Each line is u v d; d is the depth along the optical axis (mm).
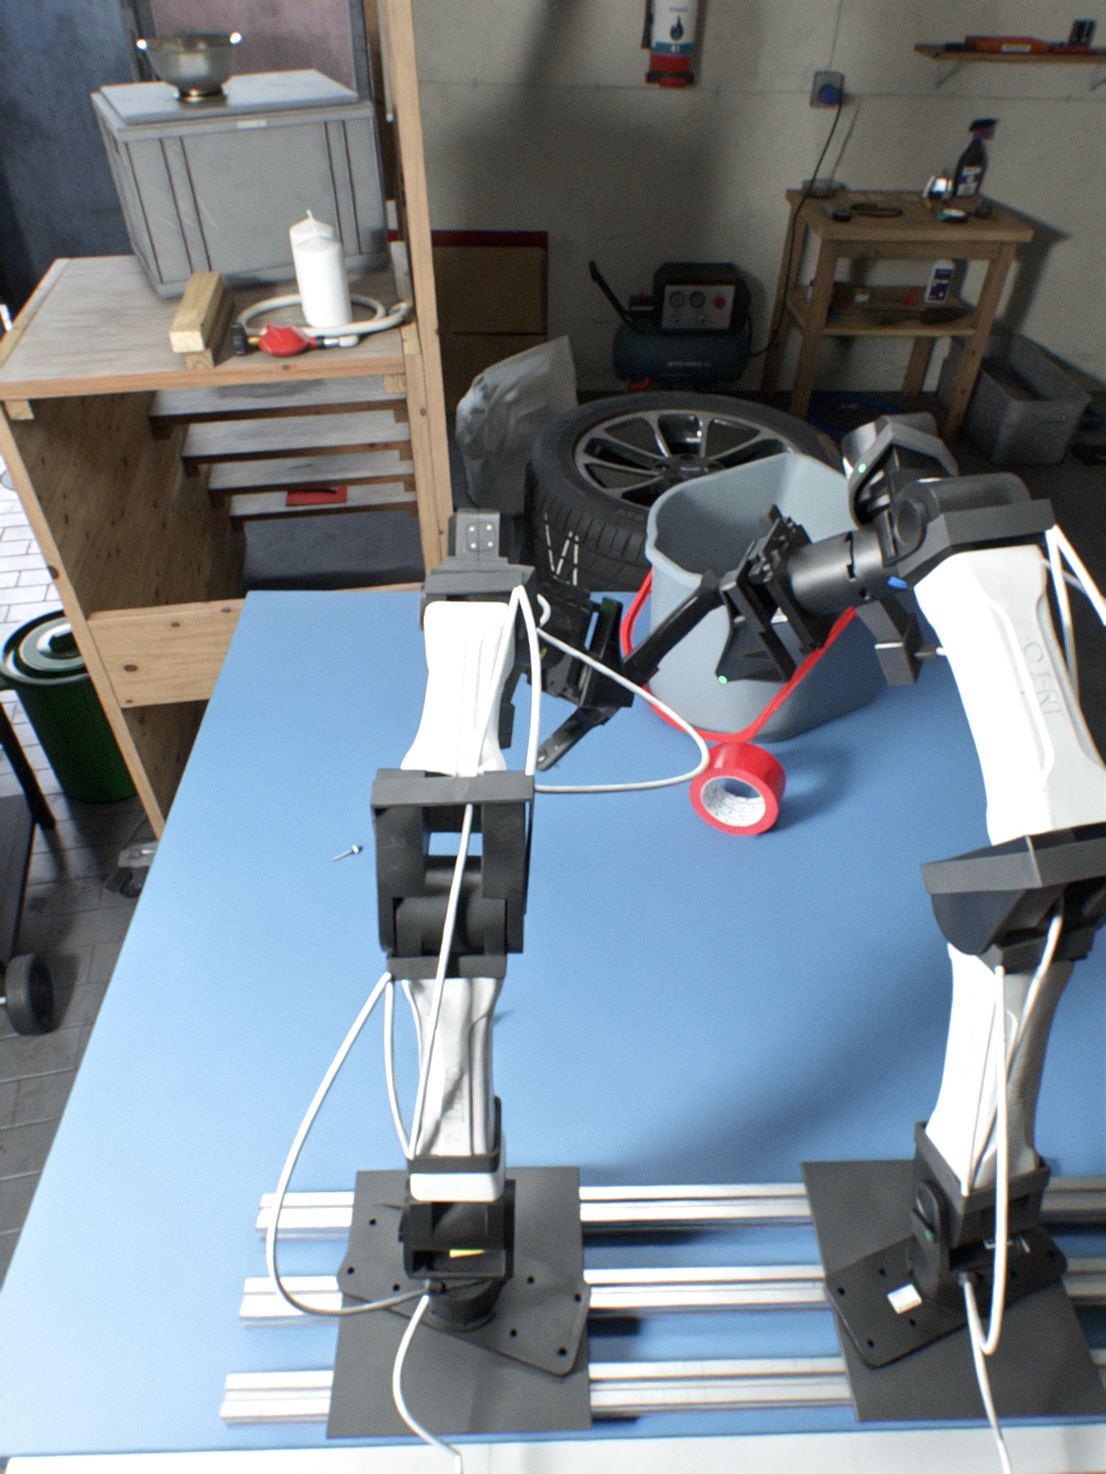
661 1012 1033
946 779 1306
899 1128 945
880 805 1267
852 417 4256
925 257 3596
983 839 1227
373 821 583
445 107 3650
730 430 2083
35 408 1460
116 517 1911
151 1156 907
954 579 618
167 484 2337
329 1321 799
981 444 4027
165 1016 1015
